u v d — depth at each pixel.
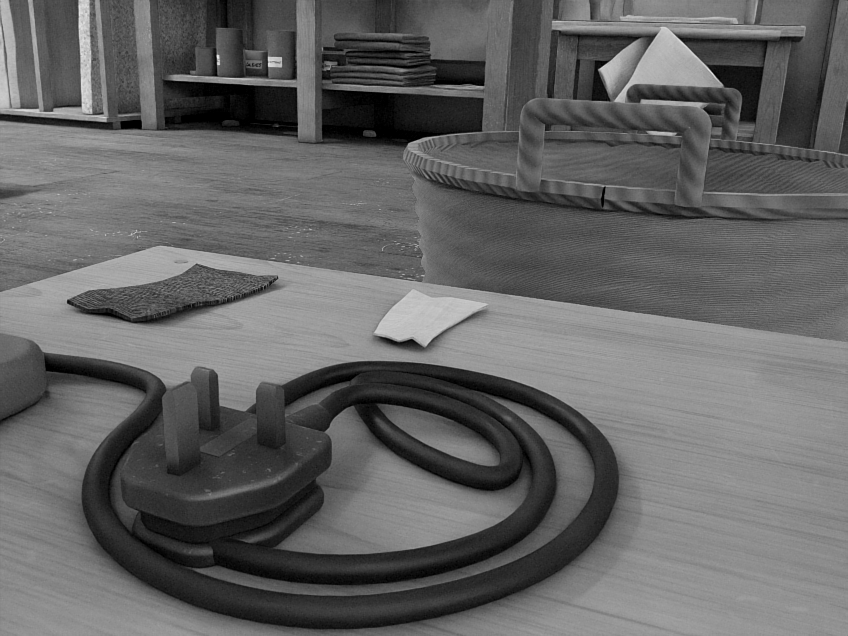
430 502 0.248
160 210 1.689
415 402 0.295
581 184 0.533
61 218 1.581
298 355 0.362
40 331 0.379
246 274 0.471
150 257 0.515
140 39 3.077
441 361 0.361
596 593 0.209
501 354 0.372
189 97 3.328
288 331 0.391
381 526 0.235
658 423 0.308
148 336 0.378
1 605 0.197
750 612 0.204
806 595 0.211
